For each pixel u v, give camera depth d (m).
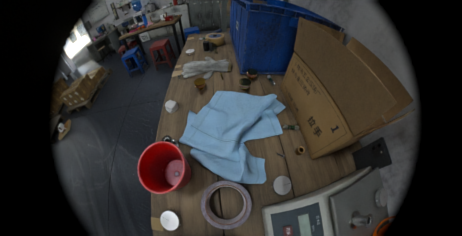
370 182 0.172
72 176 0.729
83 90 1.212
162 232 0.196
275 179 0.271
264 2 0.987
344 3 0.256
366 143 0.319
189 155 0.310
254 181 0.264
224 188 0.271
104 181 0.852
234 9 0.494
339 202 0.161
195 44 0.648
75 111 1.324
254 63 0.452
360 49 0.245
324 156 0.318
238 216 0.228
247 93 0.435
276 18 0.299
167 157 0.272
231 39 0.667
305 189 0.269
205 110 0.361
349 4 0.237
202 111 0.357
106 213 0.668
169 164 0.285
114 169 0.953
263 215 0.220
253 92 0.439
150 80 1.716
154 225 0.201
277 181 0.268
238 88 0.447
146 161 0.217
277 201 0.256
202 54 0.577
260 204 0.253
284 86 0.426
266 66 0.470
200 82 0.407
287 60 0.448
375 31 0.190
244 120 0.358
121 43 2.487
